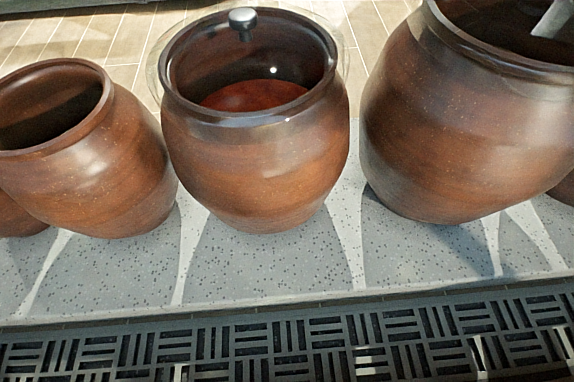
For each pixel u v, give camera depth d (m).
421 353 0.621
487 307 0.653
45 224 0.657
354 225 0.660
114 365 0.612
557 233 0.638
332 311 0.658
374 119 0.471
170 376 0.610
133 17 1.340
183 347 0.627
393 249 0.629
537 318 0.638
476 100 0.342
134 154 0.462
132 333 0.643
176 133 0.385
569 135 0.337
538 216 0.660
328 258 0.622
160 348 0.638
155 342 0.633
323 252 0.629
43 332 0.648
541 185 0.402
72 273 0.618
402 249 0.628
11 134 0.496
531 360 0.608
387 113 0.438
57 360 0.620
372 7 1.334
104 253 0.640
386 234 0.647
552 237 0.633
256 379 0.593
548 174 0.383
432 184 0.434
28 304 0.586
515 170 0.372
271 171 0.373
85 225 0.478
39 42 1.256
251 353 0.629
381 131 0.459
